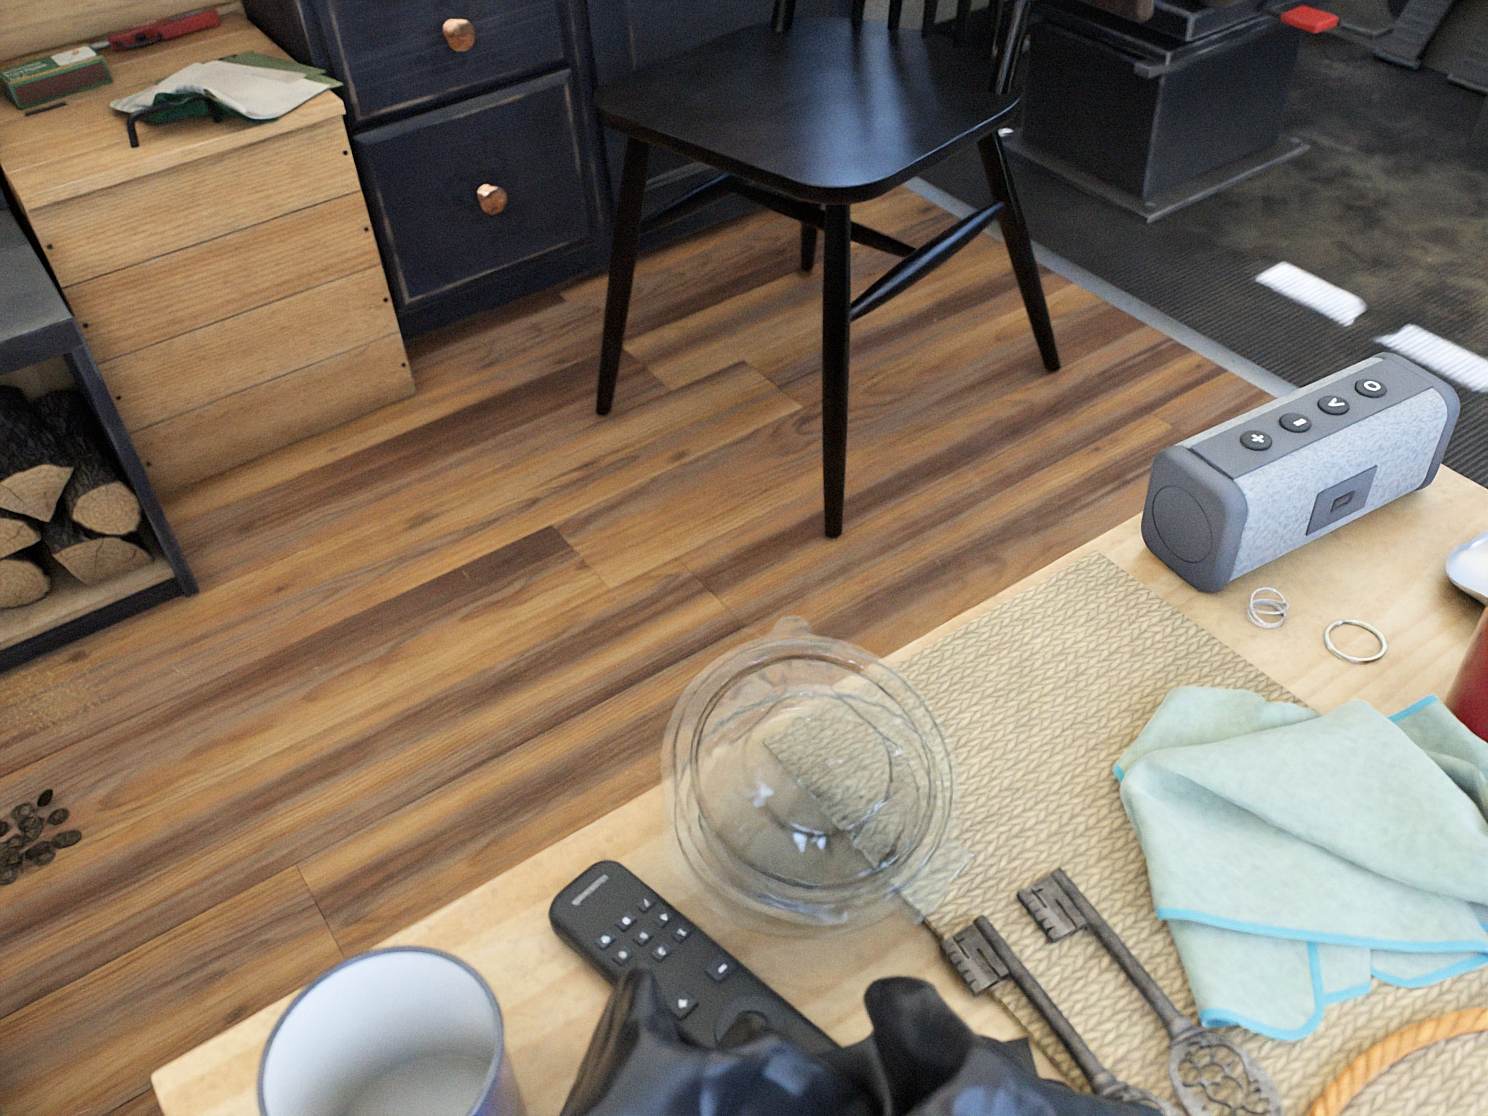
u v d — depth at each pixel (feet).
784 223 7.441
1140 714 2.170
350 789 4.661
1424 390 2.394
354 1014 1.684
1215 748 2.012
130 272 5.327
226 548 5.647
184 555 5.628
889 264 7.059
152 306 5.450
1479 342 6.261
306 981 4.118
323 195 5.611
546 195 6.524
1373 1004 1.783
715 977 1.815
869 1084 1.692
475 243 6.443
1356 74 8.458
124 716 4.971
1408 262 6.804
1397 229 7.047
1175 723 2.105
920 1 8.468
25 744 4.895
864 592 5.248
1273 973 1.809
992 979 1.822
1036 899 1.909
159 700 5.022
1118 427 5.932
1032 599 2.376
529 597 5.328
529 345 6.670
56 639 5.230
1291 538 2.365
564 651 5.098
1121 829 2.008
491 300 6.903
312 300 5.838
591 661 5.052
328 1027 1.659
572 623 5.207
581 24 6.216
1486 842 1.810
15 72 5.480
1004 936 1.886
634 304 6.901
